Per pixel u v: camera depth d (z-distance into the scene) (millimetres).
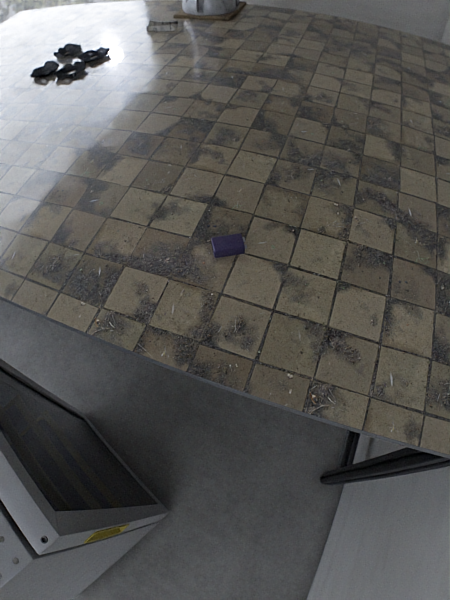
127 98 771
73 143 696
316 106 717
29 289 521
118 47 942
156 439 1242
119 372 1374
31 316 1517
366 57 850
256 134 670
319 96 738
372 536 715
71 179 638
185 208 580
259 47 882
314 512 1086
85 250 550
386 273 500
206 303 492
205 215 570
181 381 1345
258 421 1256
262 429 1241
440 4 1113
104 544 631
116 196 605
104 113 745
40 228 581
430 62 851
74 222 582
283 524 1074
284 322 472
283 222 555
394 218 551
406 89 761
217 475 1171
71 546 447
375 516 751
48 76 886
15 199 625
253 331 469
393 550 587
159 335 473
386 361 436
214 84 778
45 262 544
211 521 1094
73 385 1354
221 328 473
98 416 1291
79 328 484
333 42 900
